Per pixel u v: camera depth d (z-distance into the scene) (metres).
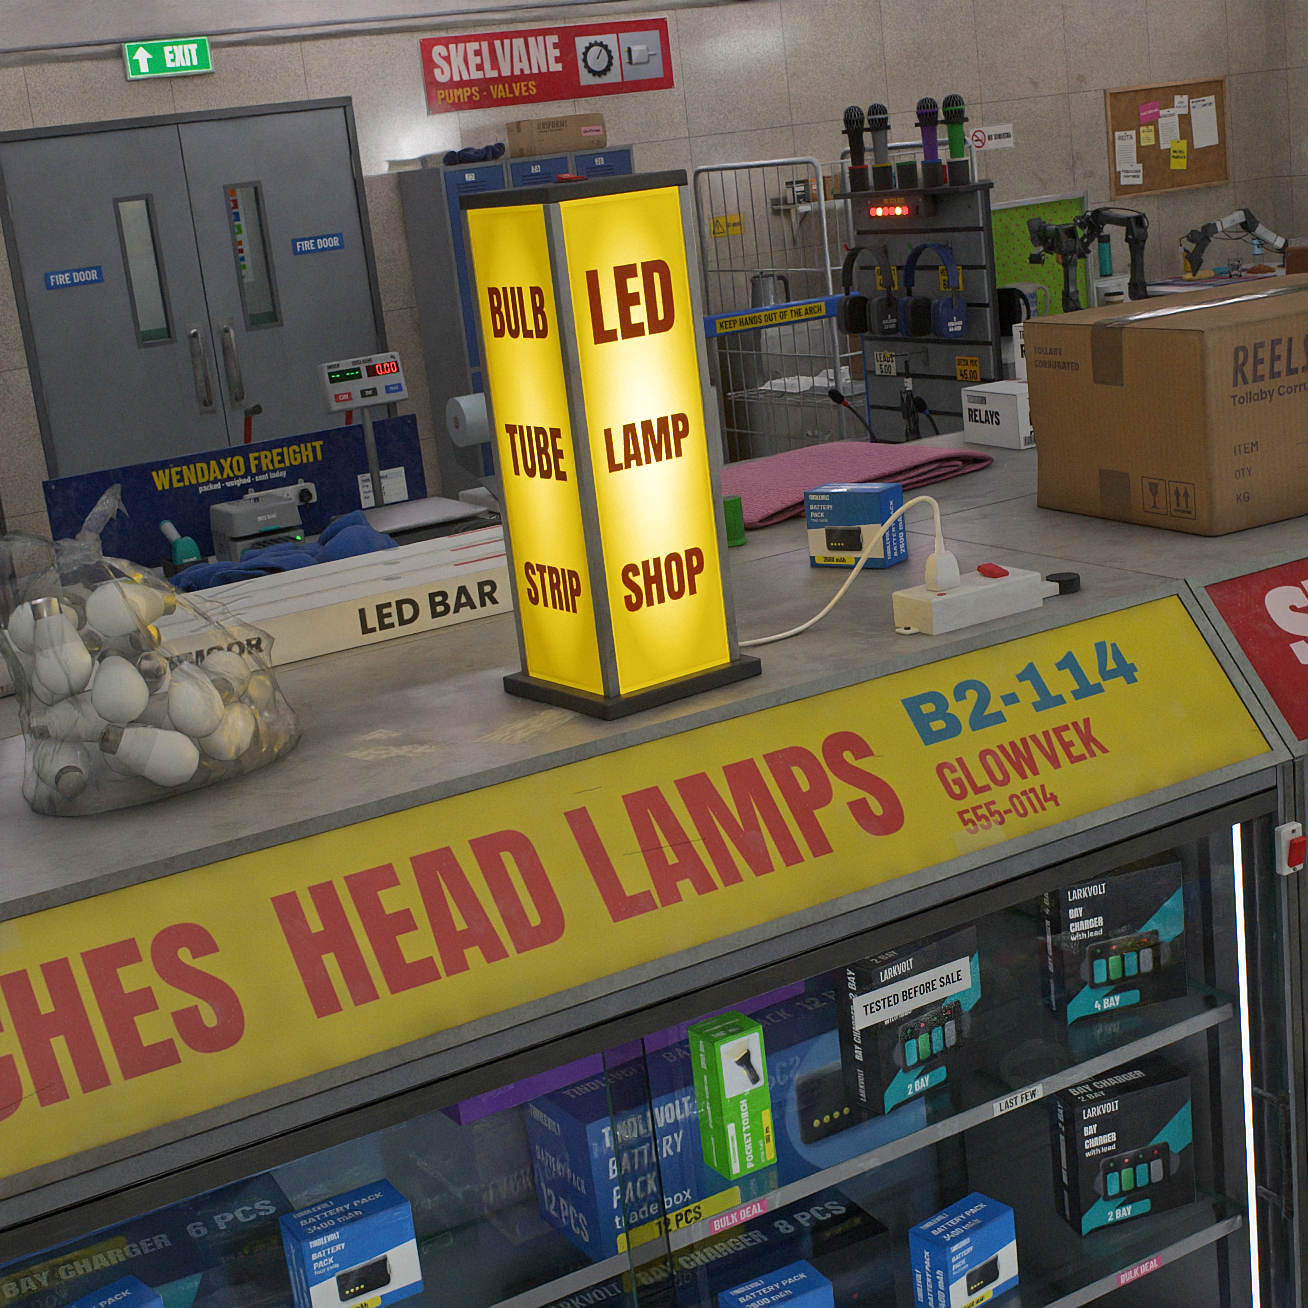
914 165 4.248
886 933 1.523
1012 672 1.668
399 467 6.142
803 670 1.635
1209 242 11.098
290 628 1.858
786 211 10.166
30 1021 1.271
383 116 9.031
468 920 1.401
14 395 8.418
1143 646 1.728
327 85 8.880
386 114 9.037
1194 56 11.353
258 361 8.925
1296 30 11.397
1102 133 11.106
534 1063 1.385
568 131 9.049
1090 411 2.049
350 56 8.911
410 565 2.013
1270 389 1.932
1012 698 1.653
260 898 1.361
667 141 9.767
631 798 1.492
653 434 1.559
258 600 1.931
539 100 9.390
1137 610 1.747
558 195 1.479
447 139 9.201
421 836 1.423
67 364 8.511
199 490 5.842
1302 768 1.722
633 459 1.551
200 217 8.695
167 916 1.334
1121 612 1.740
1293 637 1.790
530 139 9.008
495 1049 1.367
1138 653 1.722
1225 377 1.902
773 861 1.502
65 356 8.501
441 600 1.929
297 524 5.658
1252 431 1.929
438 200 8.784
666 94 9.724
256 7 8.668
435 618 1.929
